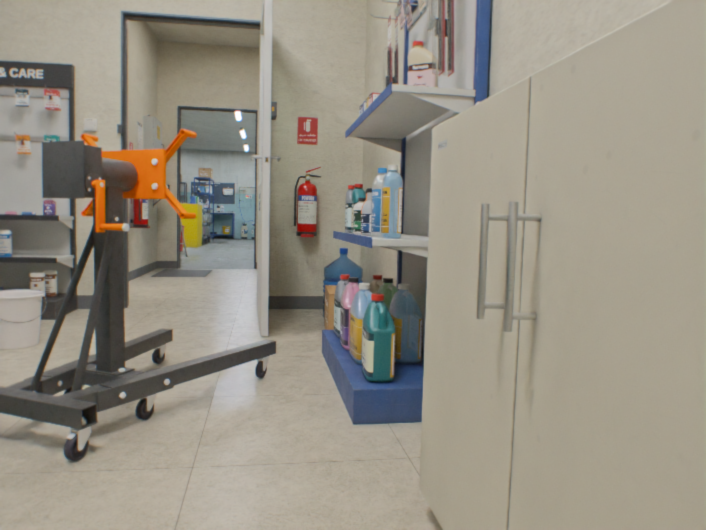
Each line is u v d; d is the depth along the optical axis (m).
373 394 1.814
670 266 0.483
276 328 3.391
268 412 1.908
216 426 1.766
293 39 3.978
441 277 1.113
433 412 1.153
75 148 1.614
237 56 7.073
